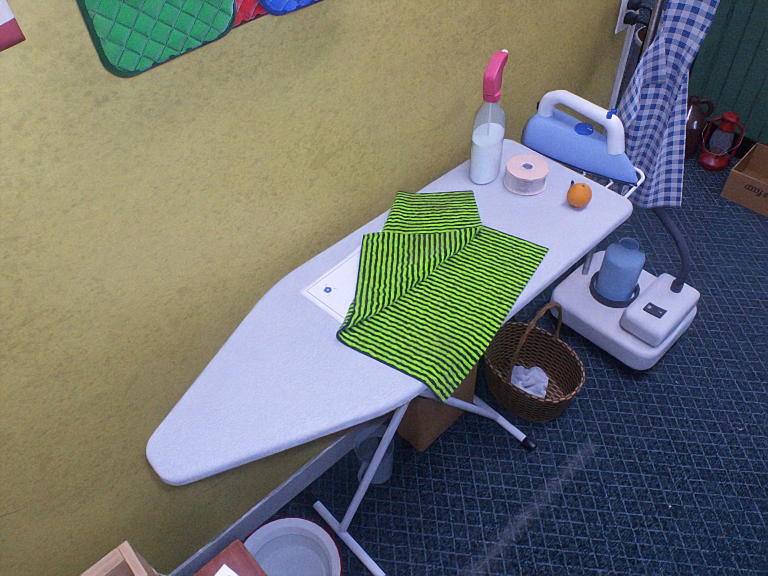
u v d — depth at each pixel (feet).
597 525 5.425
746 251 7.700
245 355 3.361
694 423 6.075
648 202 5.801
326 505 5.655
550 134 4.471
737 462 5.769
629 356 6.216
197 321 3.649
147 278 3.217
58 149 2.526
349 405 3.120
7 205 2.499
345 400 3.141
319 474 5.830
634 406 6.239
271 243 3.738
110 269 3.024
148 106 2.707
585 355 6.701
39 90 2.350
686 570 5.122
